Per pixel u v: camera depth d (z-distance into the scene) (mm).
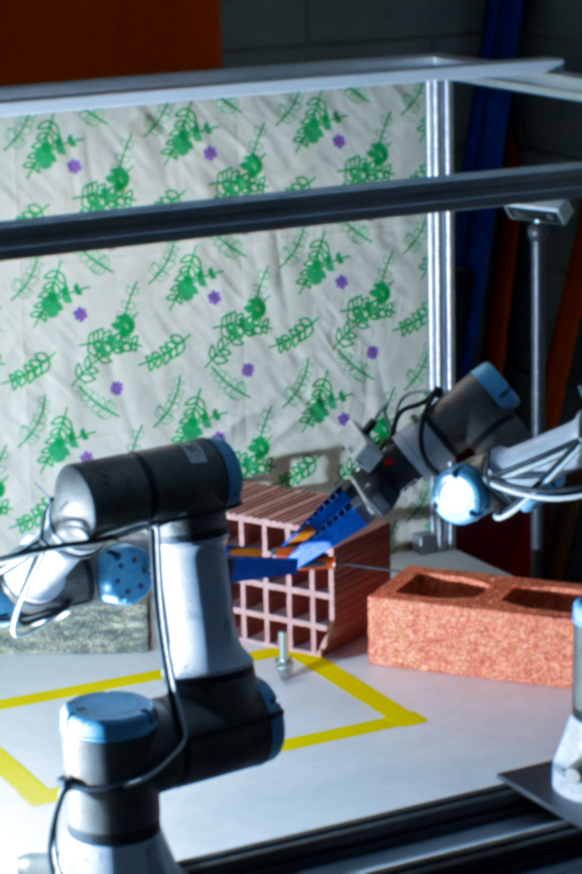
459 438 2696
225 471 2301
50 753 2794
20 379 3181
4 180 3109
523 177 2248
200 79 3175
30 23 3462
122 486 2239
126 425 3269
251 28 3977
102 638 3118
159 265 3240
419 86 3368
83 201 3167
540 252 3149
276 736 2331
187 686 2299
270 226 2134
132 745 2233
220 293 3293
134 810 2250
